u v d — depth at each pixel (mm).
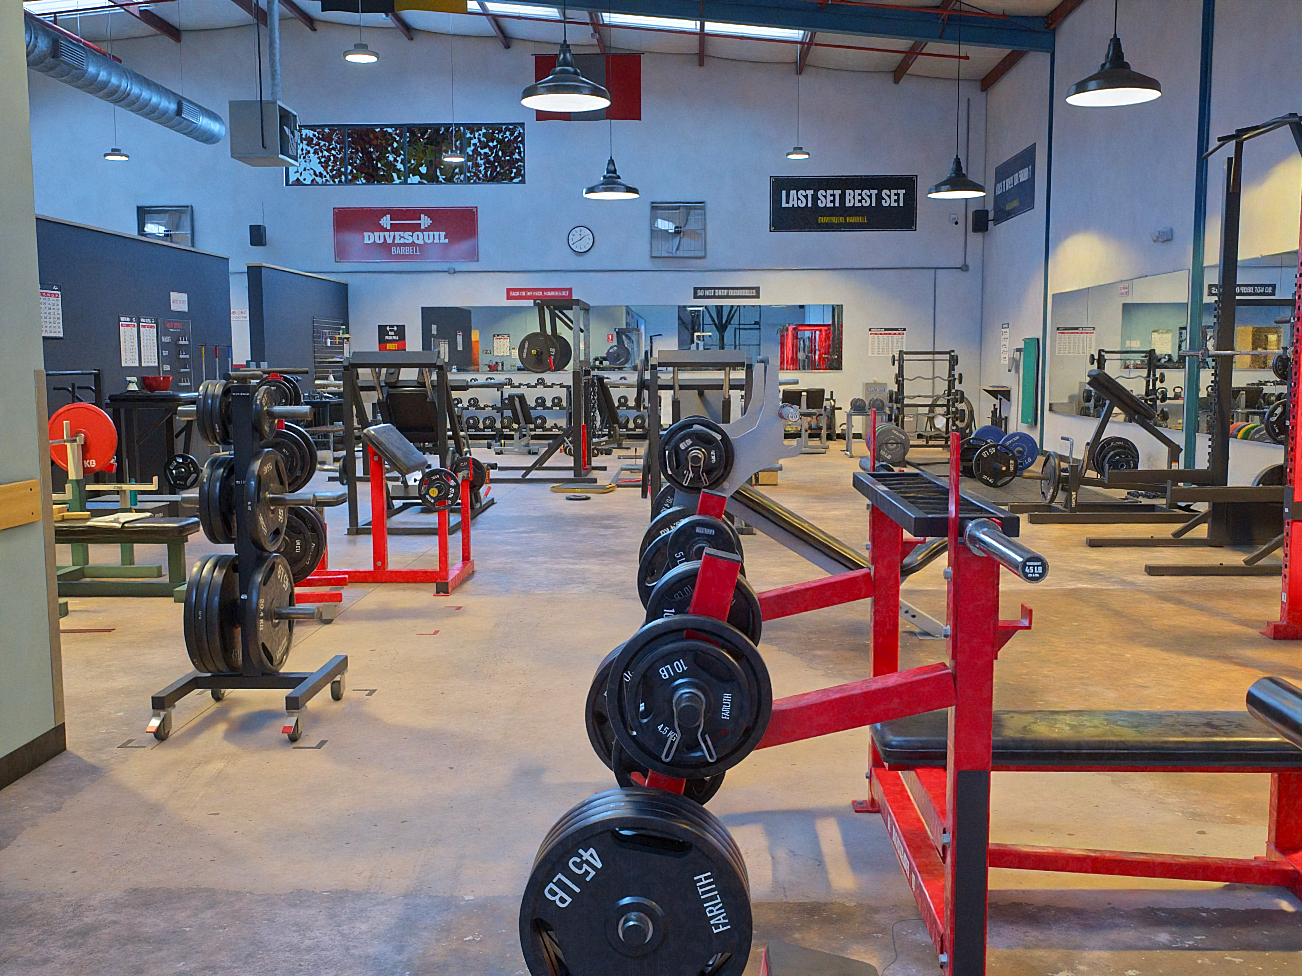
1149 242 13182
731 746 2497
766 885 3270
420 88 20764
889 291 20909
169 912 3125
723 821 3723
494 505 11776
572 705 4975
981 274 20837
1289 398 8919
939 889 2910
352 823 3719
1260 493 7790
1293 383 5992
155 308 13641
